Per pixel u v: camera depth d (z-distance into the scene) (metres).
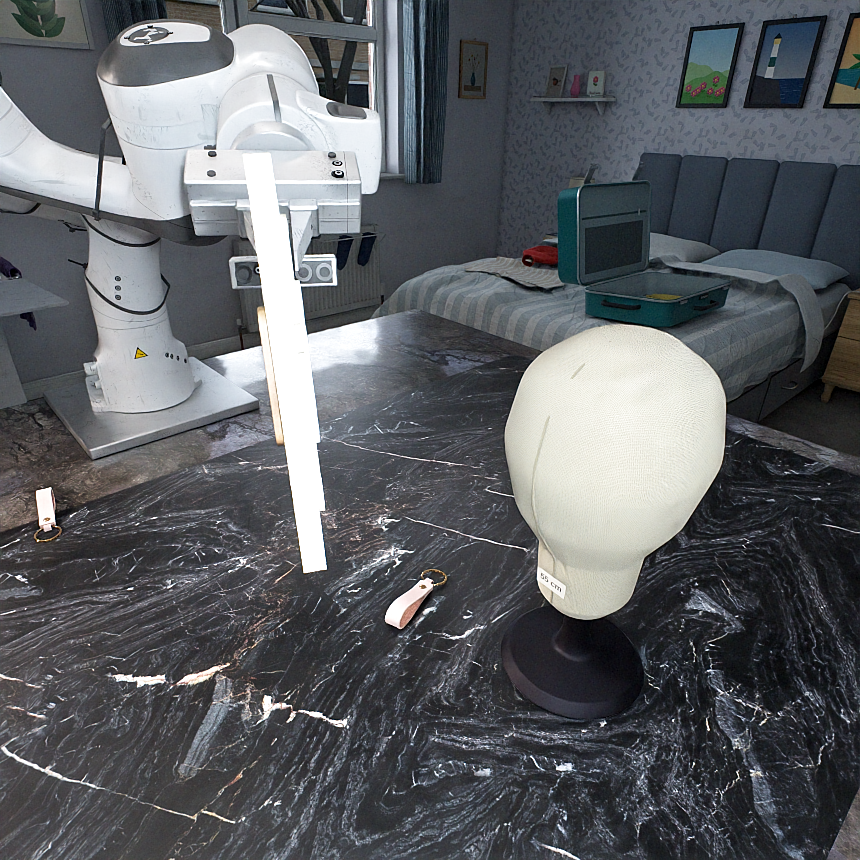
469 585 0.669
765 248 3.368
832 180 3.055
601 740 0.505
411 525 0.764
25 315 2.522
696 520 0.784
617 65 3.751
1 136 0.538
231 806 0.452
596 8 3.740
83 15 2.601
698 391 0.394
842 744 0.505
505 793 0.464
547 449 0.404
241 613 0.626
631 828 0.443
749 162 3.303
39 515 0.756
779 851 0.431
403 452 0.929
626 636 0.589
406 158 3.867
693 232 3.631
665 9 3.452
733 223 3.447
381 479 0.859
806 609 0.644
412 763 0.484
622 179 3.954
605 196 2.284
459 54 4.000
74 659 0.570
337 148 0.480
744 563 0.710
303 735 0.504
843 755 0.497
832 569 0.703
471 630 0.610
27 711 0.520
